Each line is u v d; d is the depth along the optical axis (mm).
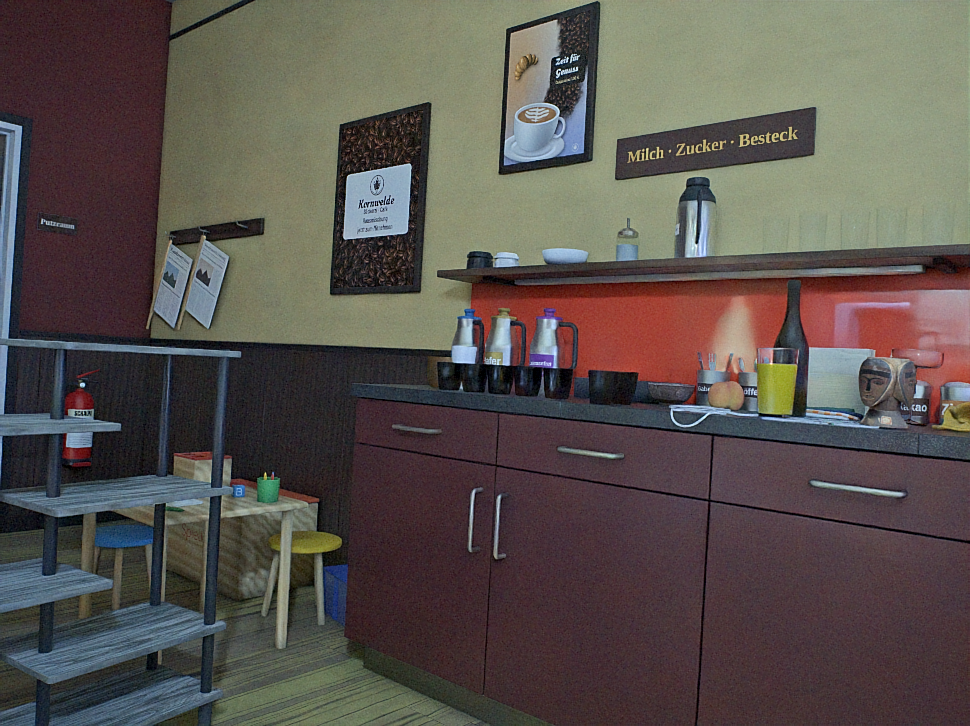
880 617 1436
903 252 1752
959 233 1852
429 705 2244
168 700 1926
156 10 4436
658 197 2387
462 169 2929
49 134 4028
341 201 3359
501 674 2014
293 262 3604
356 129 3314
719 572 1644
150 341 4472
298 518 3299
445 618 2151
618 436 1819
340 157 3378
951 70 1876
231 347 3912
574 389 2333
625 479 1802
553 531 1927
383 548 2326
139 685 2001
